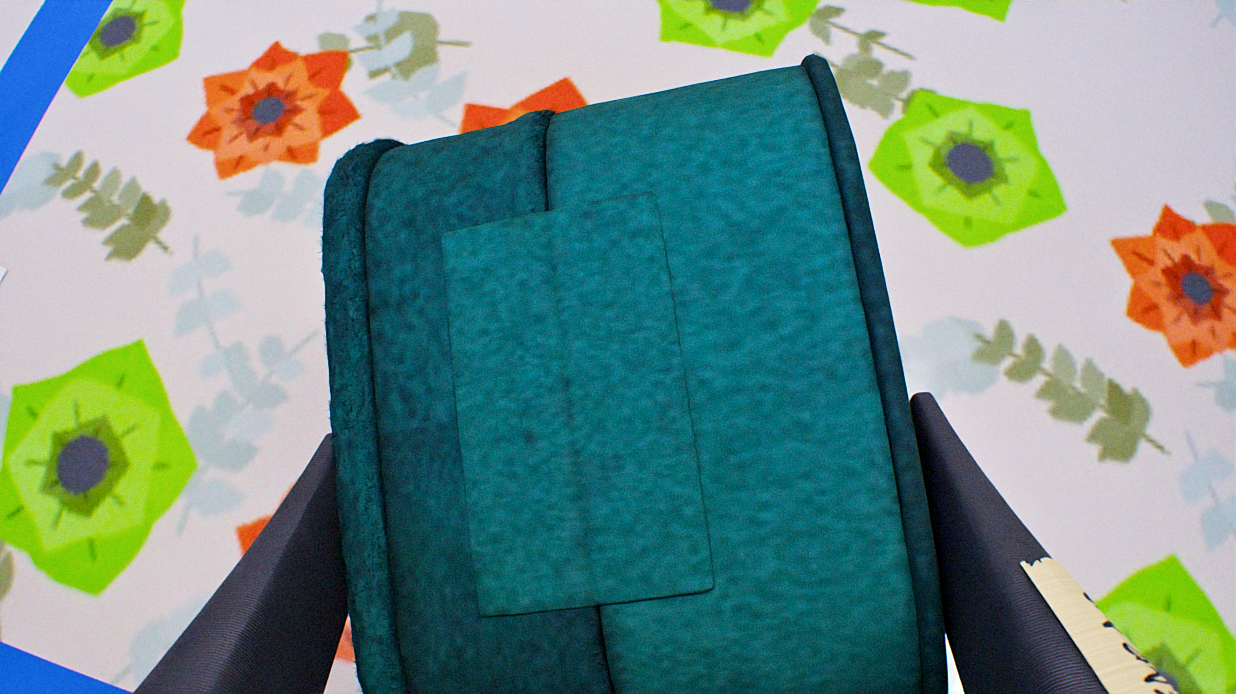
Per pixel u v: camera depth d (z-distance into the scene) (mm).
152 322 231
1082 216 240
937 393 221
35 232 243
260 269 236
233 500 213
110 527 210
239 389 224
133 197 246
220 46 267
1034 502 211
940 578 108
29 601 203
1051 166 247
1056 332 227
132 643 199
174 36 269
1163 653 196
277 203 244
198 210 244
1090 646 78
